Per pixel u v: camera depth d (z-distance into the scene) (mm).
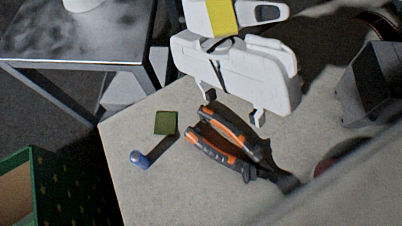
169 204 391
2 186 728
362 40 497
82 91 1486
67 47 619
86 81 1523
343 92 408
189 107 480
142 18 632
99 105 1181
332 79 461
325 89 453
